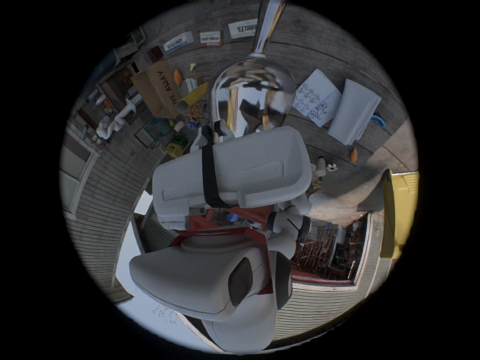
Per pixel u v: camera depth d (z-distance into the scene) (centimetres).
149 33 44.9
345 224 354.5
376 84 12.3
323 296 118.9
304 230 40.1
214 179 9.7
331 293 116.9
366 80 14.3
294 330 83.2
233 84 14.8
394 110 12.4
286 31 15.4
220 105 15.9
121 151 160.4
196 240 8.6
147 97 53.0
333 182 183.5
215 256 5.5
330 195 227.1
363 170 117.9
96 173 112.9
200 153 12.4
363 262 127.8
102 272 92.0
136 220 225.2
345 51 11.6
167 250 6.4
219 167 11.3
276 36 18.2
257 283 5.8
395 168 69.3
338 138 33.4
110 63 43.2
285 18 11.3
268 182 9.6
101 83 49.8
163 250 6.3
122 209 185.4
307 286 139.4
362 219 228.3
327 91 26.4
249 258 6.1
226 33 20.8
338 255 485.7
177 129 79.9
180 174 12.4
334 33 8.7
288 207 66.3
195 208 13.1
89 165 94.1
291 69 27.1
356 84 16.5
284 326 96.3
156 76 35.2
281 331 88.3
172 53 30.1
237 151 11.3
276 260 13.4
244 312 5.1
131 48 53.3
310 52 18.6
